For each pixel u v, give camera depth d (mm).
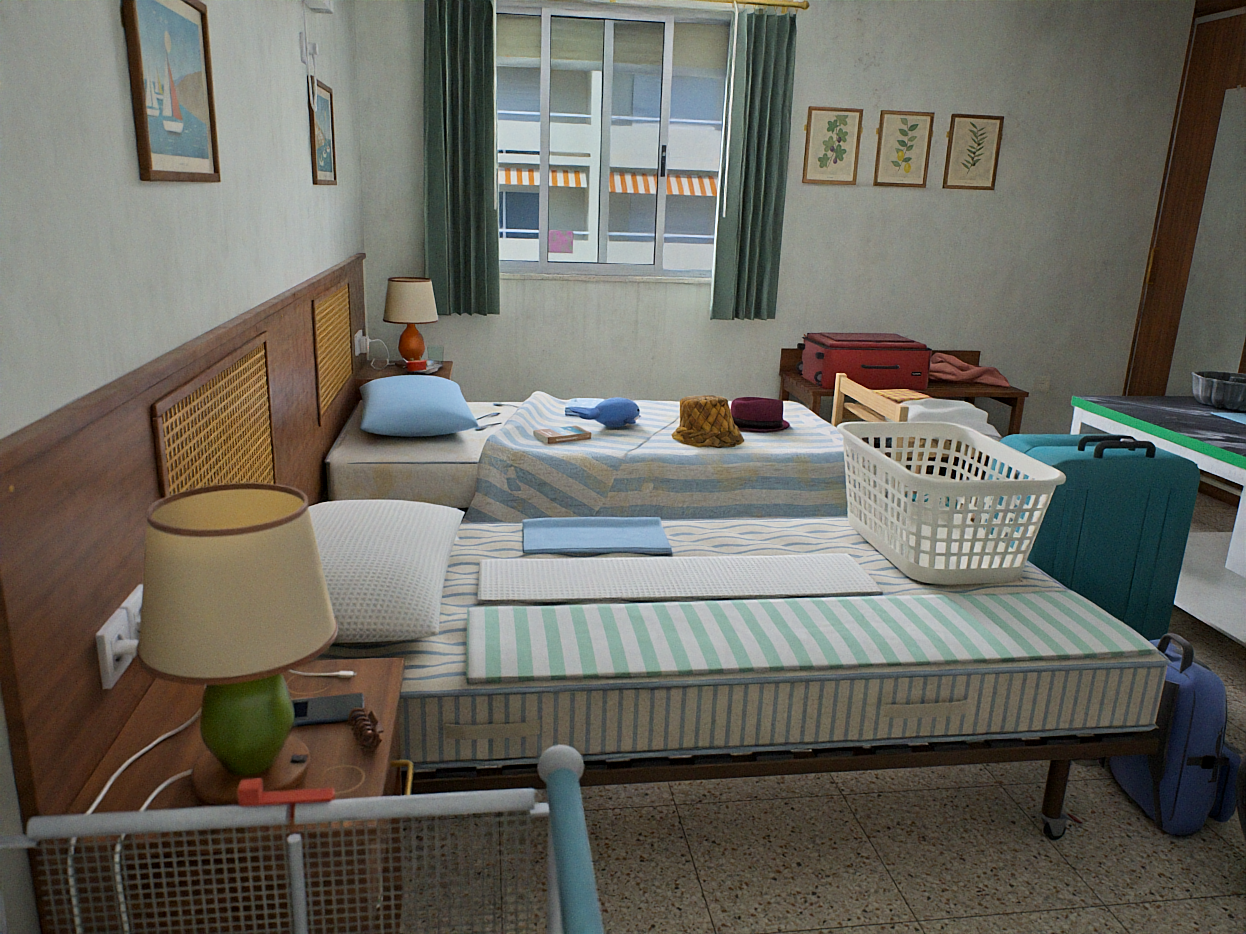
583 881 818
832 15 4448
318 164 3150
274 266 2511
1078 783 2280
